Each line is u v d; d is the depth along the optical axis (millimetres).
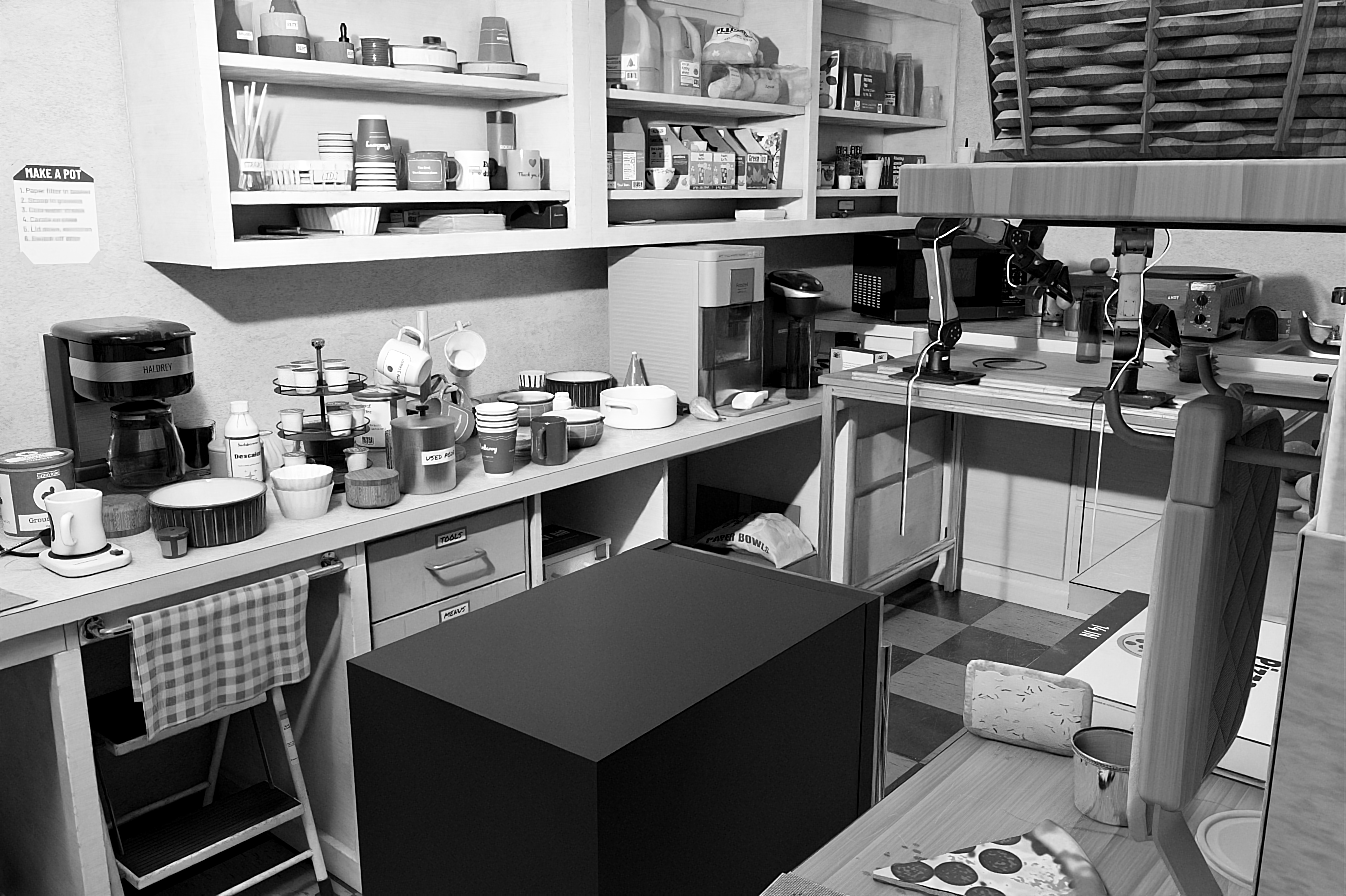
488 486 2323
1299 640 248
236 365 2566
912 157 4347
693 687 1212
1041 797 969
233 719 2551
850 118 3839
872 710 1524
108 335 2020
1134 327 2642
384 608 2199
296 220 2619
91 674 2416
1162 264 3955
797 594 1488
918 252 3921
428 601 2281
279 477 2133
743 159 3476
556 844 1111
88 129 2251
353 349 2796
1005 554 3846
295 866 2364
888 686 1575
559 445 2489
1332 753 247
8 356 2200
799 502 3593
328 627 2214
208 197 2153
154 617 1766
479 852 1190
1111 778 913
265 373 2624
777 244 4104
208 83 2111
